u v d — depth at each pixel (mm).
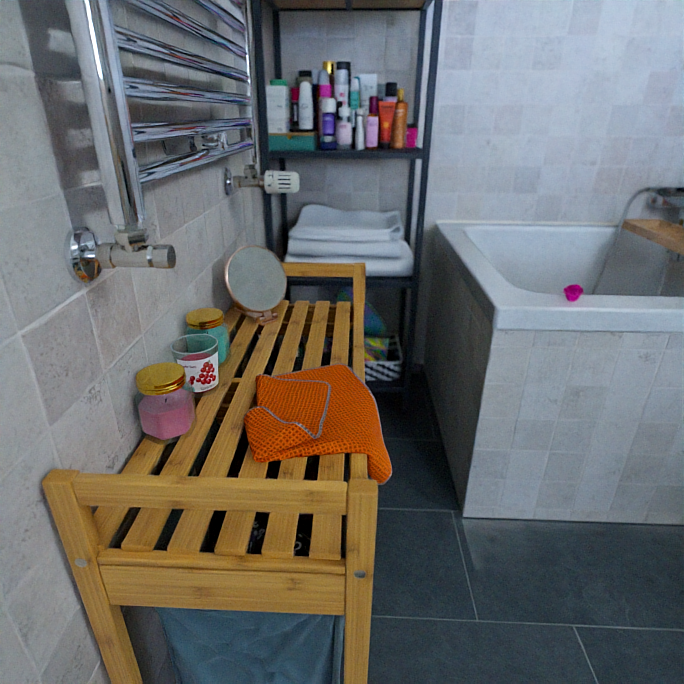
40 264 444
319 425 664
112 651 553
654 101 1681
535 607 1106
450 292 1596
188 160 623
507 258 1848
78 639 521
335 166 1824
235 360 858
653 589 1149
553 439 1222
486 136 1754
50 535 468
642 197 1823
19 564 425
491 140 1761
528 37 1614
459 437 1414
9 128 401
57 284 471
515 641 1035
